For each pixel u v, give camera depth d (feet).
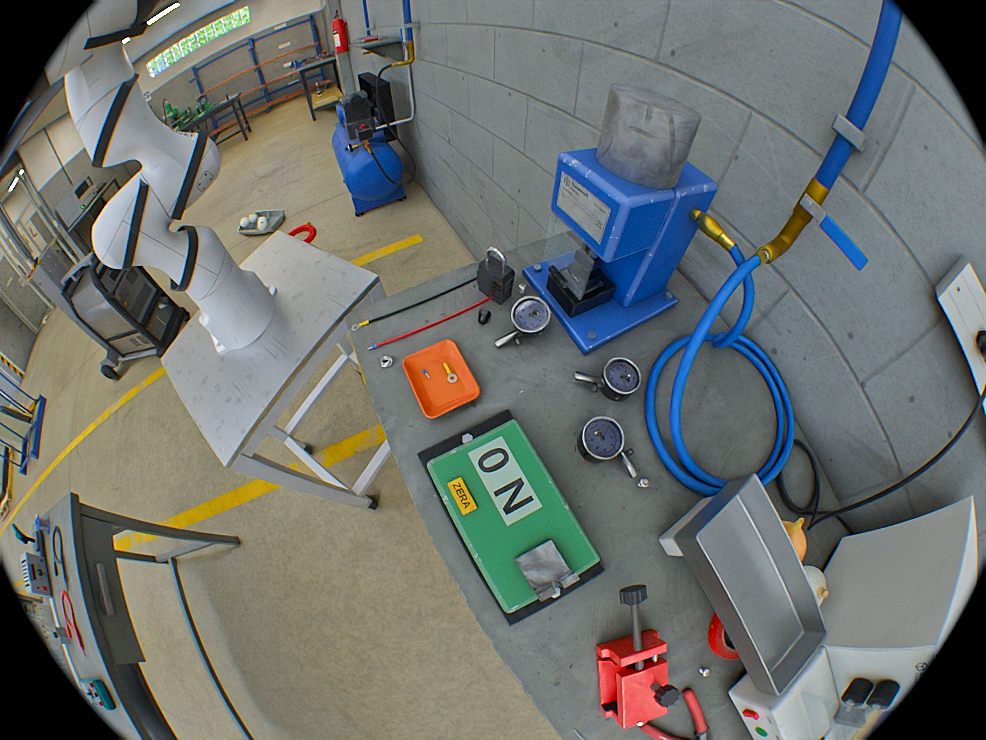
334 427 4.136
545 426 1.354
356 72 8.450
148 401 4.099
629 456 1.282
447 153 4.645
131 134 0.496
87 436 3.407
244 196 7.613
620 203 0.925
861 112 0.356
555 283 1.550
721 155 1.219
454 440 1.287
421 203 6.667
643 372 1.485
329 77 15.181
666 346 1.561
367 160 5.131
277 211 6.576
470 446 1.081
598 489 1.216
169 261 1.013
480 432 1.306
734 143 1.107
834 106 0.509
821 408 1.174
